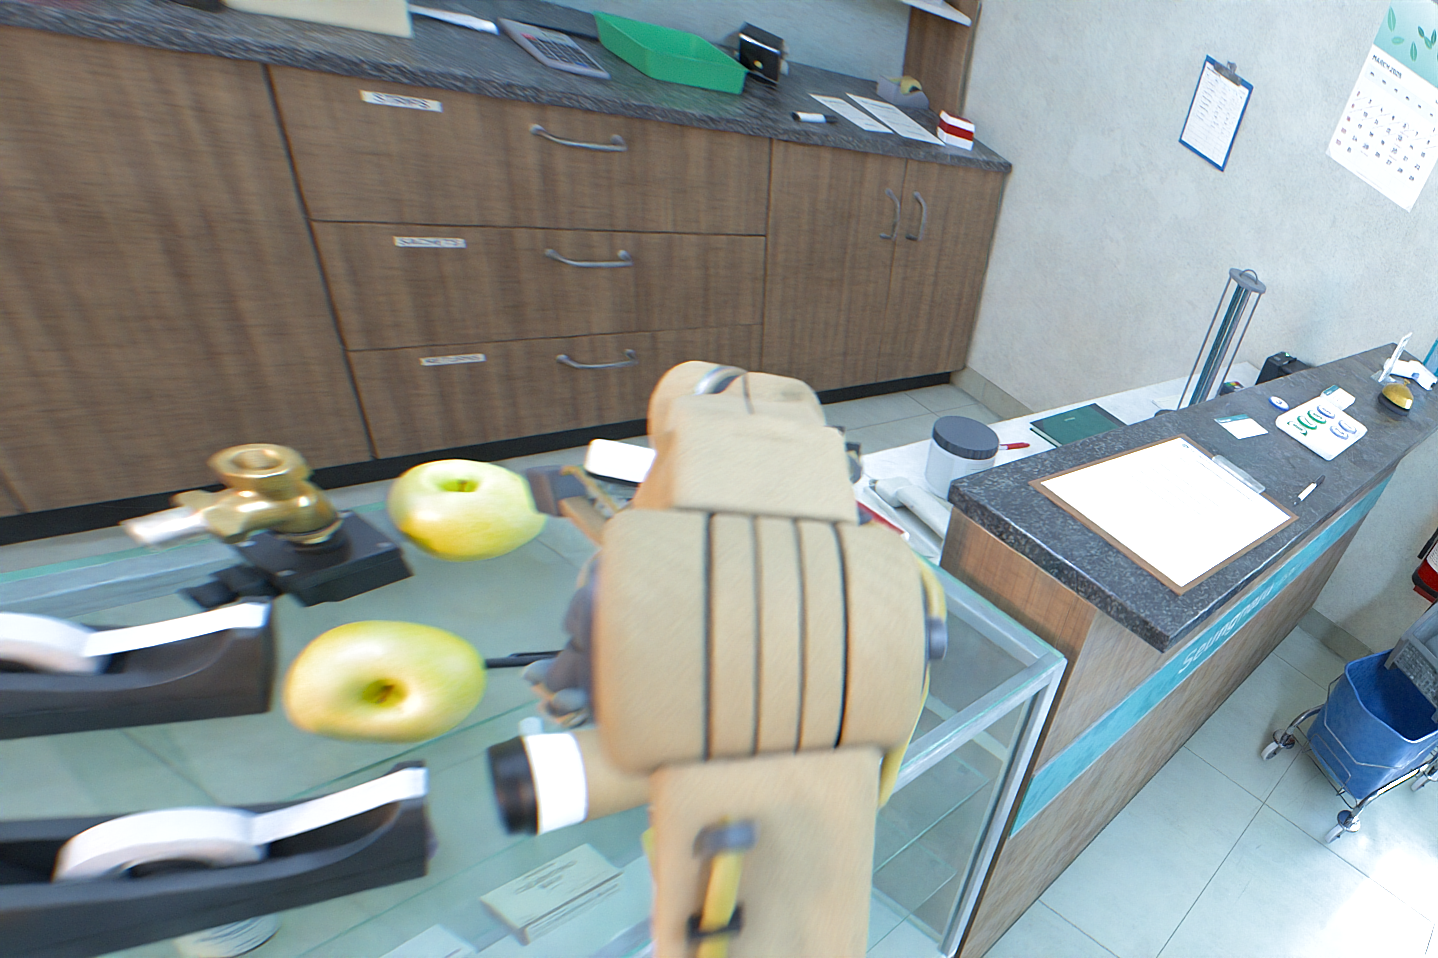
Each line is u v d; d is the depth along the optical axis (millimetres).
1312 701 2532
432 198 1335
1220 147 2175
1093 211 2393
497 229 1435
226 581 482
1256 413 1335
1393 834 2265
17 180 995
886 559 219
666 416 328
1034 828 1149
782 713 199
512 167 1401
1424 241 2119
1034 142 2358
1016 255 2546
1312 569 2138
